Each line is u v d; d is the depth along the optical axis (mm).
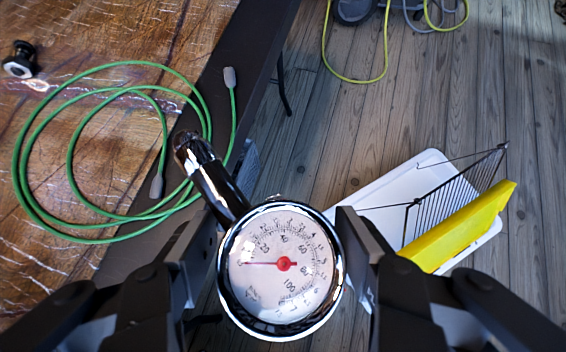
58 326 51
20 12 321
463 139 1076
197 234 85
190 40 302
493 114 1122
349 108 1137
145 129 256
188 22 313
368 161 1041
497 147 514
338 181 1009
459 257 746
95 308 61
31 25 313
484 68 1219
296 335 83
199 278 86
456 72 1210
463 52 1257
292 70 1221
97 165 242
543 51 1255
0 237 217
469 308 56
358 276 80
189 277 77
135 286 61
